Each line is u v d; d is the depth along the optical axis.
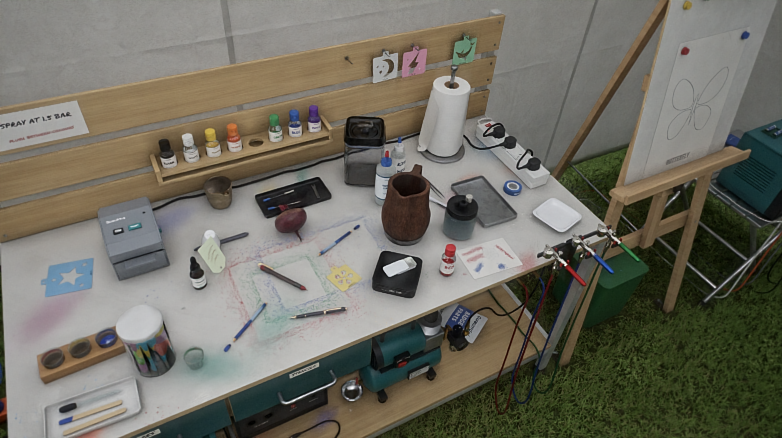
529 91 2.315
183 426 1.149
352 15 1.690
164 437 1.141
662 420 1.958
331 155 1.731
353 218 1.533
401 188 1.455
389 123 1.759
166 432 1.133
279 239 1.458
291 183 1.623
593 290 1.913
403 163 1.623
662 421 1.956
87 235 1.427
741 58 1.619
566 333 2.212
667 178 1.693
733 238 2.654
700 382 2.079
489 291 2.083
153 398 1.120
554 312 2.266
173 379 1.153
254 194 1.579
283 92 1.498
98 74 1.445
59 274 1.330
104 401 1.107
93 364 1.163
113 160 1.390
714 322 2.272
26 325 1.224
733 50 1.579
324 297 1.330
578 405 1.992
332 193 1.602
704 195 1.949
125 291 1.307
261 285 1.344
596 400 2.010
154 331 1.071
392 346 1.616
